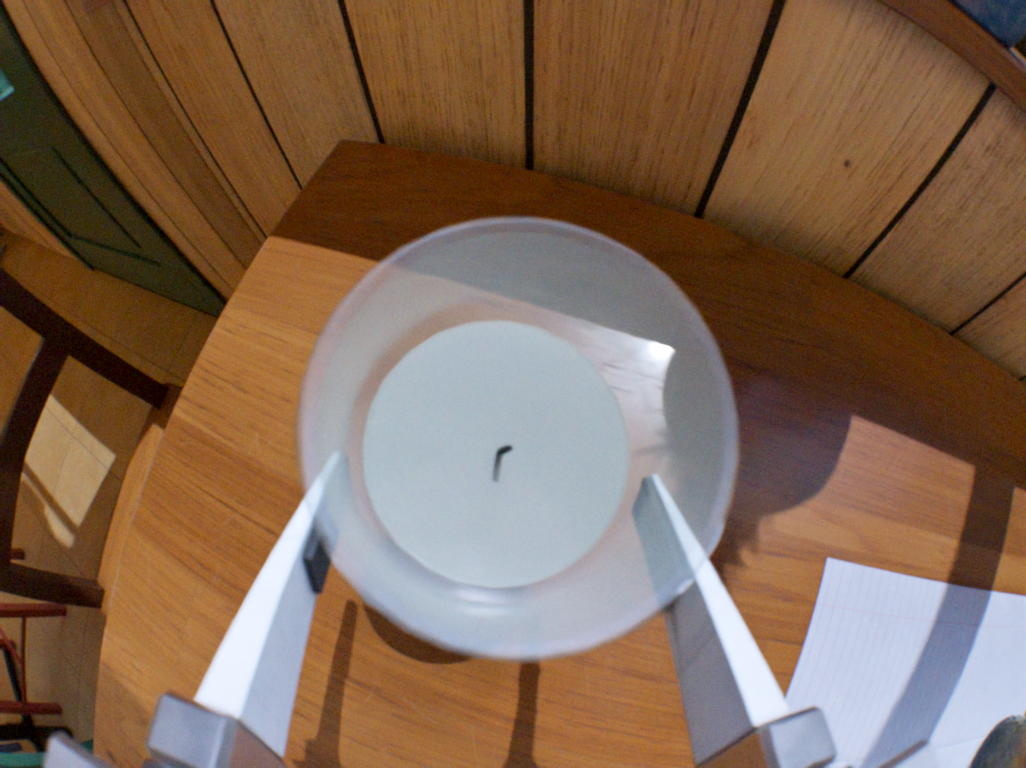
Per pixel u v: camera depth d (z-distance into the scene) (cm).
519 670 16.8
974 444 19.1
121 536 44.9
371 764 15.0
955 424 19.7
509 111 27.2
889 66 13.6
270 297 23.4
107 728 13.8
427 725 15.9
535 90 25.0
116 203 60.2
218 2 21.0
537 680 16.6
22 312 28.1
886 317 22.3
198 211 54.2
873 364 21.2
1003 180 13.7
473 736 15.7
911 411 20.1
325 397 6.7
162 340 107.4
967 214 17.5
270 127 34.6
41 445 96.0
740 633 6.9
